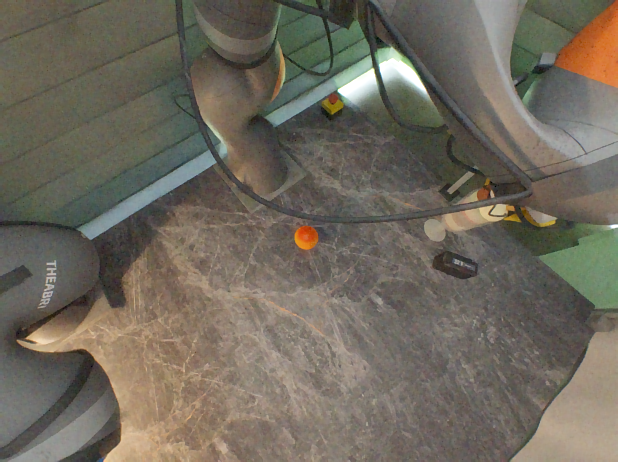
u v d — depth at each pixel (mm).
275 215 874
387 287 783
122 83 1112
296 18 1443
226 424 645
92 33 928
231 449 625
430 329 738
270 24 364
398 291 779
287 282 786
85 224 1527
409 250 830
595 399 599
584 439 552
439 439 637
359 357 707
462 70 163
